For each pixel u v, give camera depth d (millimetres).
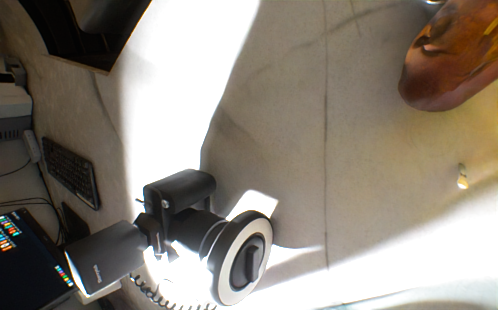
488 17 166
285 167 360
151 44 454
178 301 629
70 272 716
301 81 317
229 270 319
